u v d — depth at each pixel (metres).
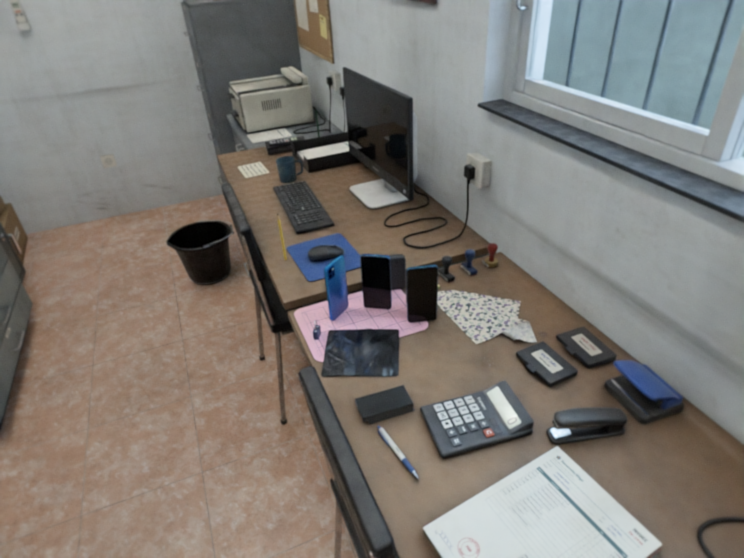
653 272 1.037
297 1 2.829
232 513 1.679
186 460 1.862
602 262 1.165
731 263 0.877
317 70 2.854
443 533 0.800
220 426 1.986
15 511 1.725
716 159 0.931
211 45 2.881
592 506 0.825
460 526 0.808
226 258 2.808
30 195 3.352
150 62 3.235
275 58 3.048
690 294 0.969
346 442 0.854
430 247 1.585
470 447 0.945
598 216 1.140
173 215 3.590
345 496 0.872
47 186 3.364
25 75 3.020
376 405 1.029
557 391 1.067
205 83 2.984
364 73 2.216
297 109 2.763
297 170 2.178
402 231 1.680
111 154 3.410
